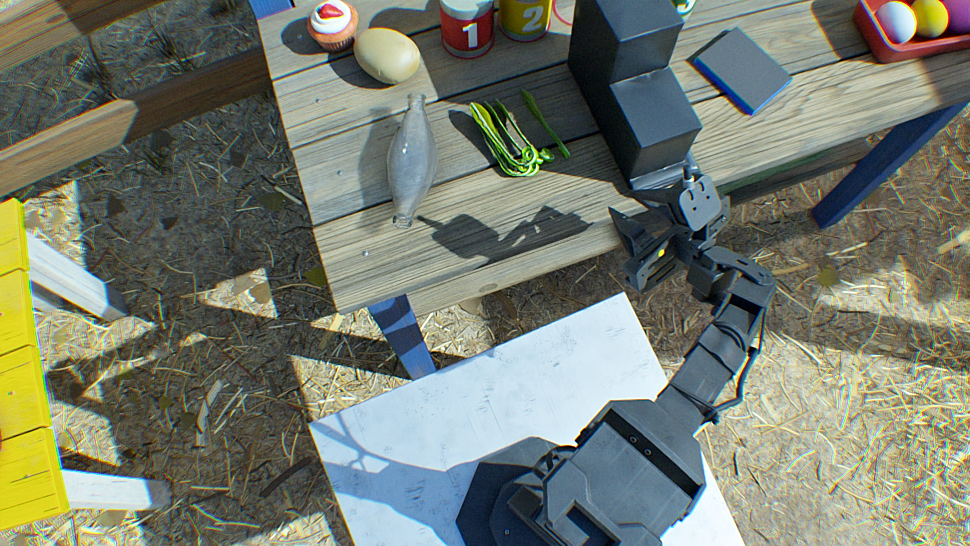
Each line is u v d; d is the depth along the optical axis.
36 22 1.095
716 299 0.769
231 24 2.016
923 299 1.771
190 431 1.642
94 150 1.507
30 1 1.056
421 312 1.437
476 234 0.957
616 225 0.859
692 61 1.051
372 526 0.911
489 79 1.034
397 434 0.950
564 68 1.042
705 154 1.000
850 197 1.641
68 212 1.820
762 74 1.031
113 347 1.701
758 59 1.040
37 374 1.132
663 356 1.719
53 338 1.703
